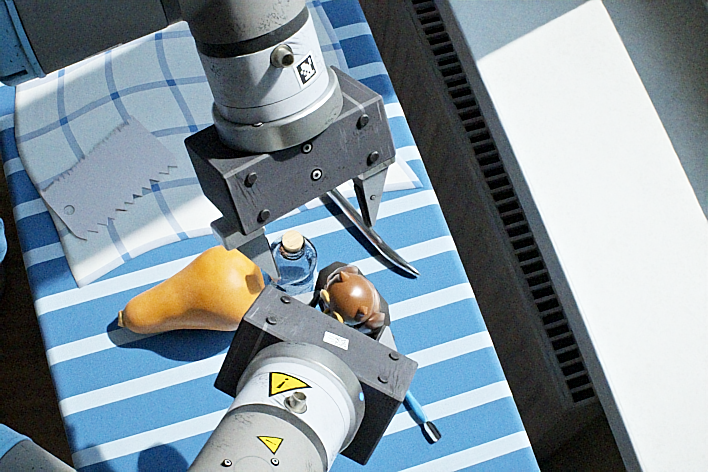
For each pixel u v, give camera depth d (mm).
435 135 1251
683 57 1068
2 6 505
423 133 1298
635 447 915
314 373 592
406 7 1229
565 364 1076
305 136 582
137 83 988
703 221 1000
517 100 1037
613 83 1051
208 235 936
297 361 595
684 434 921
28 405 1020
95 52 537
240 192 586
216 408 880
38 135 962
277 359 599
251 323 613
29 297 1061
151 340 898
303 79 572
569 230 988
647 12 1086
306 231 942
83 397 876
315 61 578
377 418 617
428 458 873
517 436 884
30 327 1050
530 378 1156
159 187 950
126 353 892
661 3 1092
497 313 1204
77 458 859
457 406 891
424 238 946
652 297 968
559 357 1086
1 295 1057
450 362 905
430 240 945
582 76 1051
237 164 583
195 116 978
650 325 958
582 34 1070
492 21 1069
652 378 939
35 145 958
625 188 1008
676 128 1036
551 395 1091
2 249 675
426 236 947
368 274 931
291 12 554
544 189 1003
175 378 887
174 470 858
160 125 972
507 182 1157
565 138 1024
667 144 1029
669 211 1002
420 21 1225
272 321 616
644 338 953
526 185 1006
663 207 1003
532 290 1104
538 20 1073
